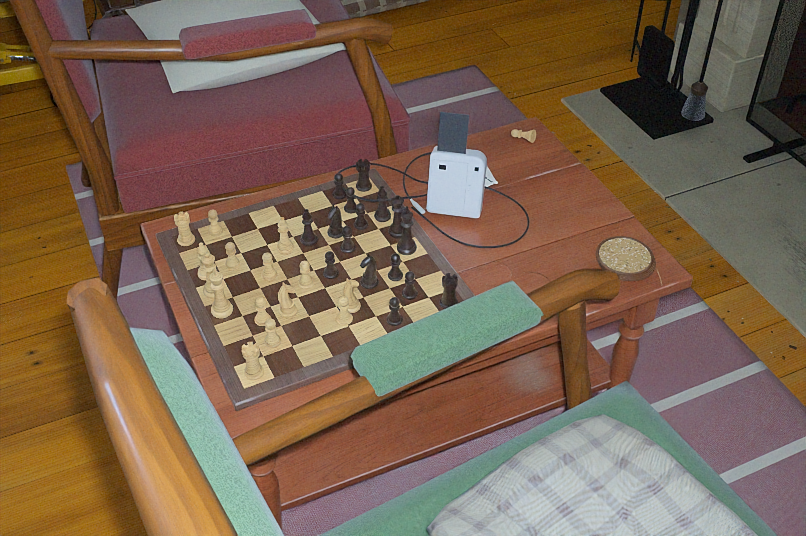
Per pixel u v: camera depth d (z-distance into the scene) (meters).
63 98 1.608
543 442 1.141
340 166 1.892
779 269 2.124
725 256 2.159
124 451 0.597
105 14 2.891
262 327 1.401
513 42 2.880
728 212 2.271
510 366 1.735
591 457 1.113
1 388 1.883
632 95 2.618
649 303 1.554
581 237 1.574
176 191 1.804
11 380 1.898
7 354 1.949
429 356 1.056
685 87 2.678
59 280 2.112
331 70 1.929
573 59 2.808
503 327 1.096
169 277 1.503
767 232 2.217
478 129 2.529
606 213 1.619
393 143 1.848
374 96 1.750
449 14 3.010
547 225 1.596
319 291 1.457
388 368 1.041
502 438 1.786
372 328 1.400
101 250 2.175
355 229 1.564
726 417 1.821
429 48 2.854
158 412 0.615
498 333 1.097
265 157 1.819
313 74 1.919
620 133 2.511
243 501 0.639
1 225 2.251
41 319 2.023
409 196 1.631
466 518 1.069
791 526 1.644
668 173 2.384
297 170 1.864
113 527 1.652
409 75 2.741
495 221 1.604
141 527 1.652
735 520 1.043
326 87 1.879
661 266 1.522
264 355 1.361
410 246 1.510
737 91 2.552
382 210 1.568
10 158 2.449
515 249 1.552
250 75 1.852
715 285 2.100
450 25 2.957
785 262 2.141
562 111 2.605
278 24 1.601
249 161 1.813
